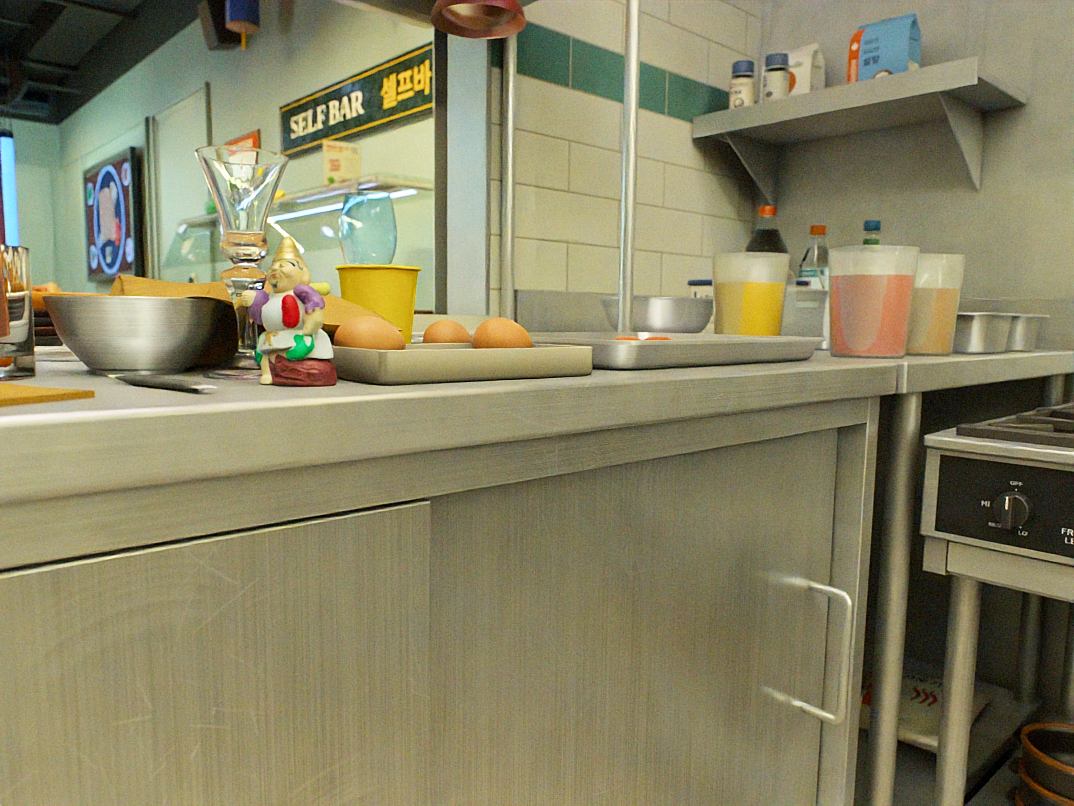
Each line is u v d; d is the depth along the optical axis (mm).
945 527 1005
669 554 781
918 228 1726
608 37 1622
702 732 851
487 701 636
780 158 1959
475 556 613
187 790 447
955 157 1661
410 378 538
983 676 1689
